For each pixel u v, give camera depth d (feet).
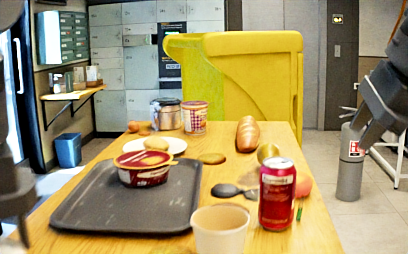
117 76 14.764
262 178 2.031
